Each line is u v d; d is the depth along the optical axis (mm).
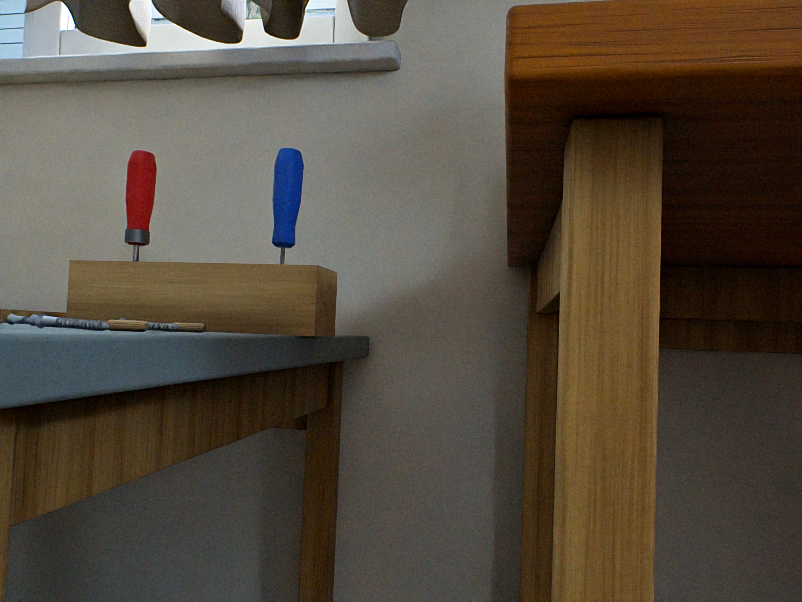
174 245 976
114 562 965
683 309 777
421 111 917
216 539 938
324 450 834
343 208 930
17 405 258
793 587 797
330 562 840
